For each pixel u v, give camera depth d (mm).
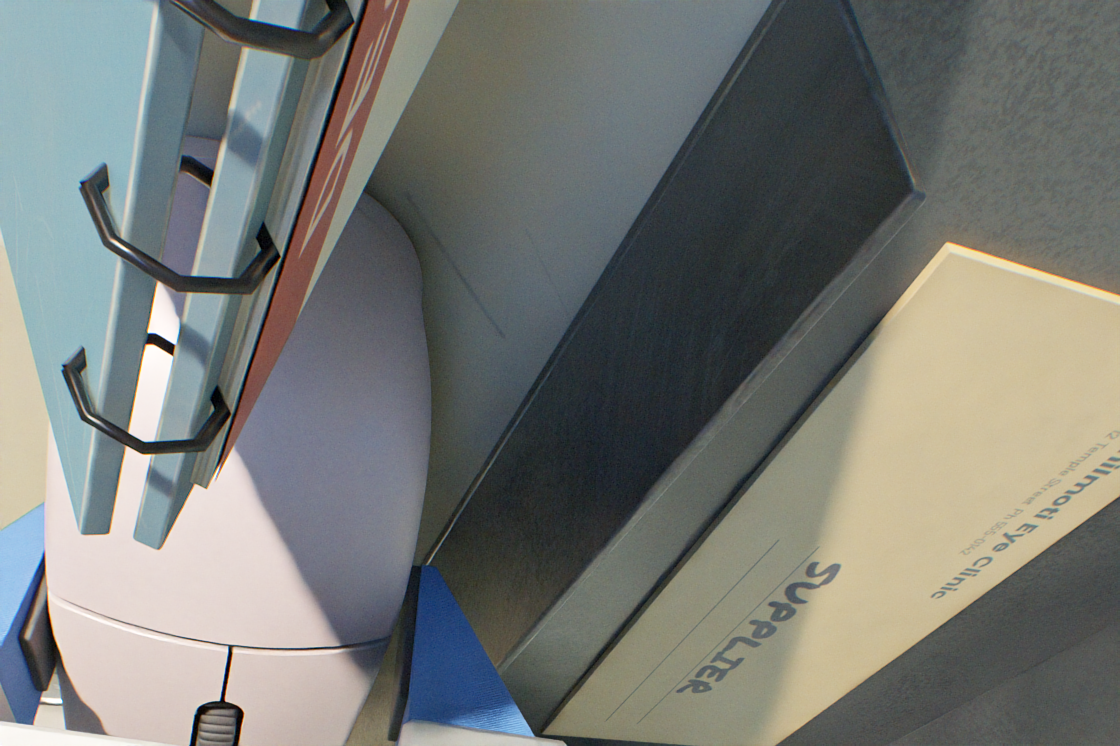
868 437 237
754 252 147
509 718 168
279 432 148
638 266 181
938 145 172
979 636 345
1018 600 324
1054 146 174
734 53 158
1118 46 159
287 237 58
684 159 170
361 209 165
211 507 150
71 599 159
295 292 75
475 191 176
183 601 158
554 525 201
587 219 184
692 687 357
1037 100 166
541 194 178
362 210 165
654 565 286
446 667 172
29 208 71
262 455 148
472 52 154
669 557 283
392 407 156
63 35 55
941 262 192
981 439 242
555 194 178
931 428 236
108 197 52
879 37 154
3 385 208
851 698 385
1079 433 243
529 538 212
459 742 157
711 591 297
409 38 78
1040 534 283
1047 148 174
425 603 180
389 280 159
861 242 126
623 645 323
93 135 53
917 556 288
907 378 220
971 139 171
